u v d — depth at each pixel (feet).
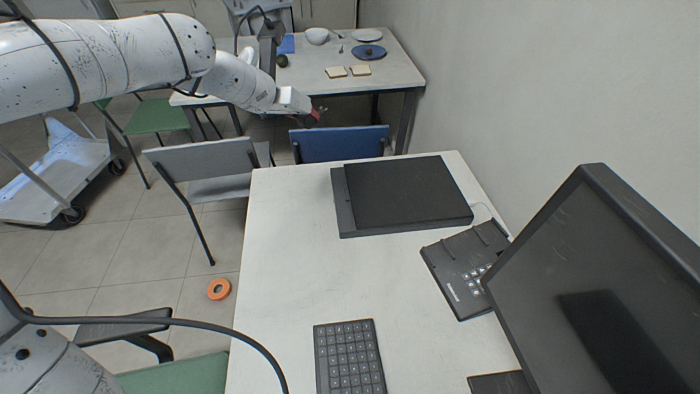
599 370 1.070
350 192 2.698
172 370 2.669
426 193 2.663
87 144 6.686
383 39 5.727
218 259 5.145
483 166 3.311
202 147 3.277
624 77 1.749
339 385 1.742
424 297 2.163
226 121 8.182
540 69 2.370
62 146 6.638
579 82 2.041
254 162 3.578
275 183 3.035
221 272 4.969
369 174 2.857
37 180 4.805
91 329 2.288
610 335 1.014
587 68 1.973
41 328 0.576
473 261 2.191
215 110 8.603
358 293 2.198
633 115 1.720
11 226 5.789
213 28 9.110
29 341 0.534
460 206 2.546
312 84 4.517
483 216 2.665
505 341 1.943
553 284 1.247
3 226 5.794
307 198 2.878
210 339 4.235
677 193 1.547
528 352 1.451
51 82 0.743
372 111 7.558
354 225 2.492
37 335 0.555
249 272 2.342
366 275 2.296
